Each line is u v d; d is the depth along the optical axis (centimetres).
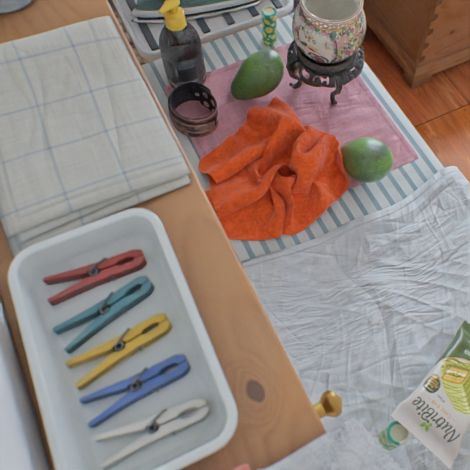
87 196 44.4
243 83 87.2
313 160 80.3
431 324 74.6
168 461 35.8
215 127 88.1
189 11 100.1
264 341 40.6
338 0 85.6
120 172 45.5
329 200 81.6
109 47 51.5
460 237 80.9
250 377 39.4
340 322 74.3
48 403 35.3
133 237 43.4
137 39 98.6
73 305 41.0
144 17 99.9
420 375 71.4
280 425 37.9
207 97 88.1
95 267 41.4
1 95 48.6
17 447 33.0
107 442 36.7
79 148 46.7
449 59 202.0
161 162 46.4
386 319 74.7
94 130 47.7
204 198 46.1
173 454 36.3
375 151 78.0
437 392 63.3
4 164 45.5
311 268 77.7
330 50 80.7
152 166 46.0
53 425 34.7
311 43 80.5
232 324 41.1
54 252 41.1
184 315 40.3
